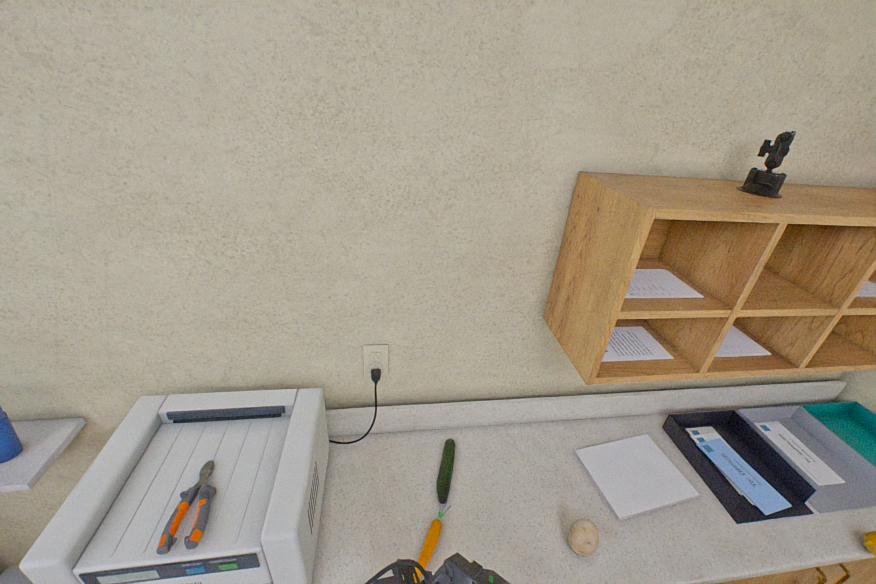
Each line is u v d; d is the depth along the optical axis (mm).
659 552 964
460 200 904
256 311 966
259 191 823
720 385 1422
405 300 1019
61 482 1151
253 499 776
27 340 910
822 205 822
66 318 898
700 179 957
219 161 782
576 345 927
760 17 806
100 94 696
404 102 781
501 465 1140
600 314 825
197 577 712
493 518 1001
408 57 743
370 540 929
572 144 879
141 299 903
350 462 1104
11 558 1286
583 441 1244
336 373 1107
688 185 880
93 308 896
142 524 717
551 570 907
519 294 1068
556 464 1160
